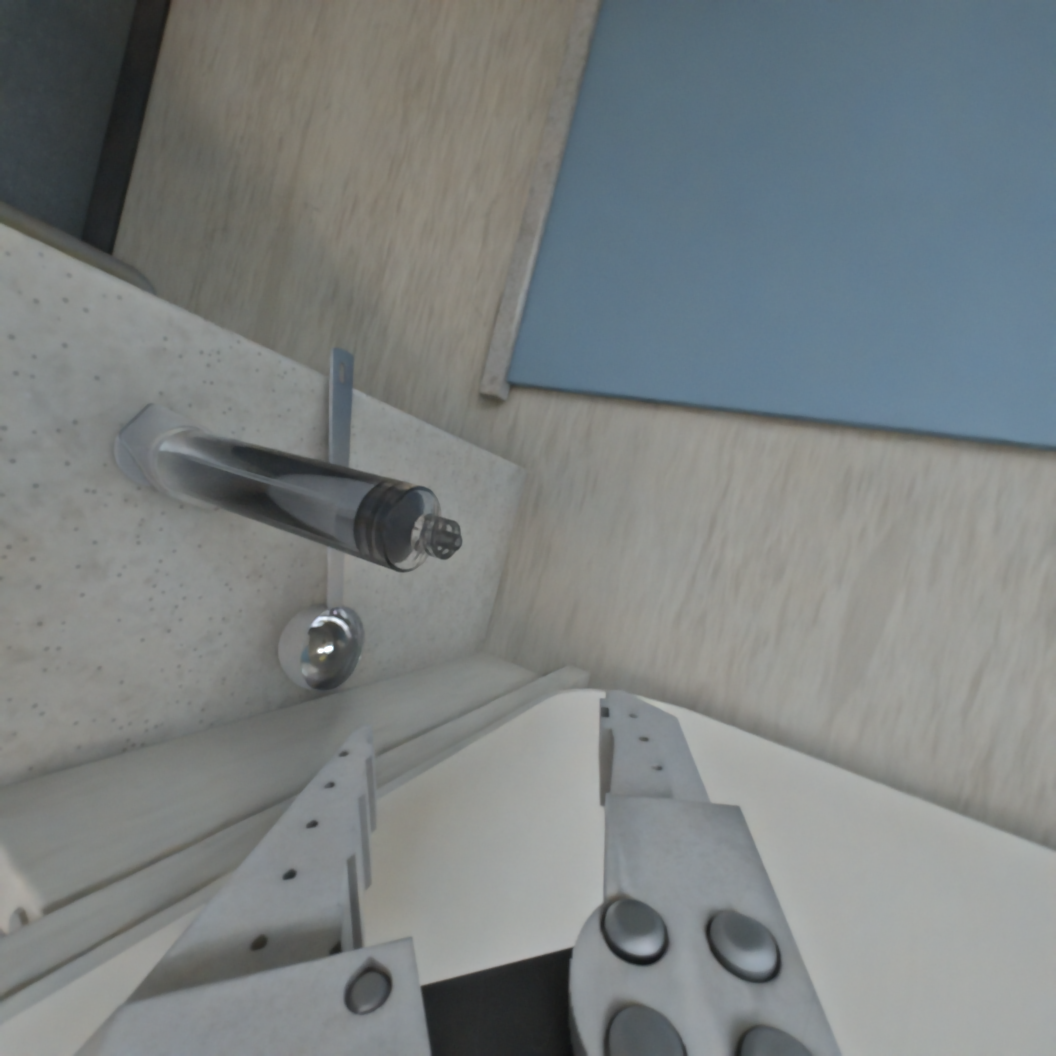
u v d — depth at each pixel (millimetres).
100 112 804
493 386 428
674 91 388
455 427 466
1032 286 284
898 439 316
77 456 152
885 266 316
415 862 192
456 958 259
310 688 221
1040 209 285
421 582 326
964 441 301
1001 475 292
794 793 306
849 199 328
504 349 427
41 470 145
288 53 630
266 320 602
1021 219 289
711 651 352
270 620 229
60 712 164
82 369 148
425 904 209
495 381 428
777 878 306
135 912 108
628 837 60
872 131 326
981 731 286
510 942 320
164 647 189
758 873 54
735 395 348
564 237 419
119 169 783
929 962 272
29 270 133
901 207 315
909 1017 274
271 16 653
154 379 165
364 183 549
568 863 335
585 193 414
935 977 270
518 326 428
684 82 385
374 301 526
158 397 167
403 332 504
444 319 483
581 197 415
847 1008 286
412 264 507
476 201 479
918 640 302
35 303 136
